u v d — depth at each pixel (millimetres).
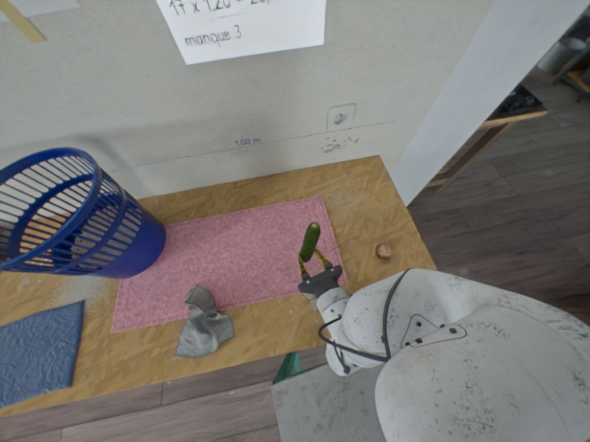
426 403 122
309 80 512
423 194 1702
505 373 126
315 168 808
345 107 592
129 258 558
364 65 505
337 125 645
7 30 333
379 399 140
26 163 484
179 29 378
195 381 1189
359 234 677
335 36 439
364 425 440
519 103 984
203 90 482
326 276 492
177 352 543
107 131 521
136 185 711
